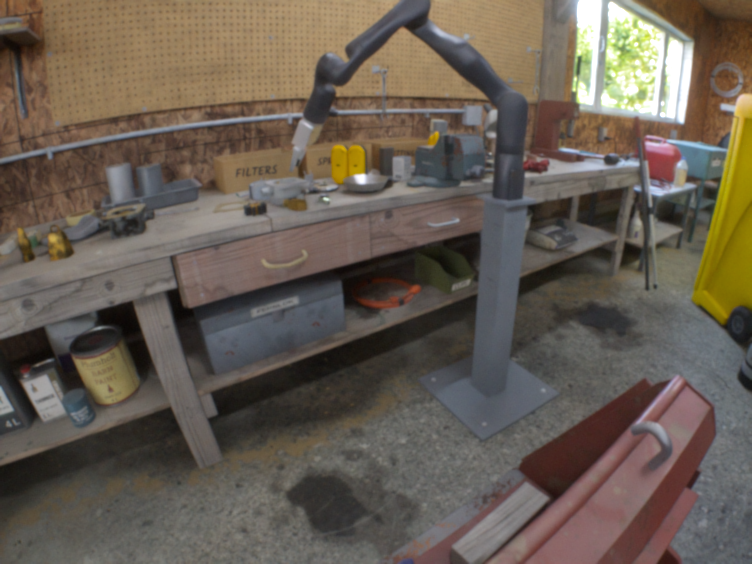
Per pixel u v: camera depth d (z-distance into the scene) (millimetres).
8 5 684
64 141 975
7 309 615
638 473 552
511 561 413
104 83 987
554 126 2211
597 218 3212
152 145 1191
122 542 829
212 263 939
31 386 777
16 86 802
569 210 2818
